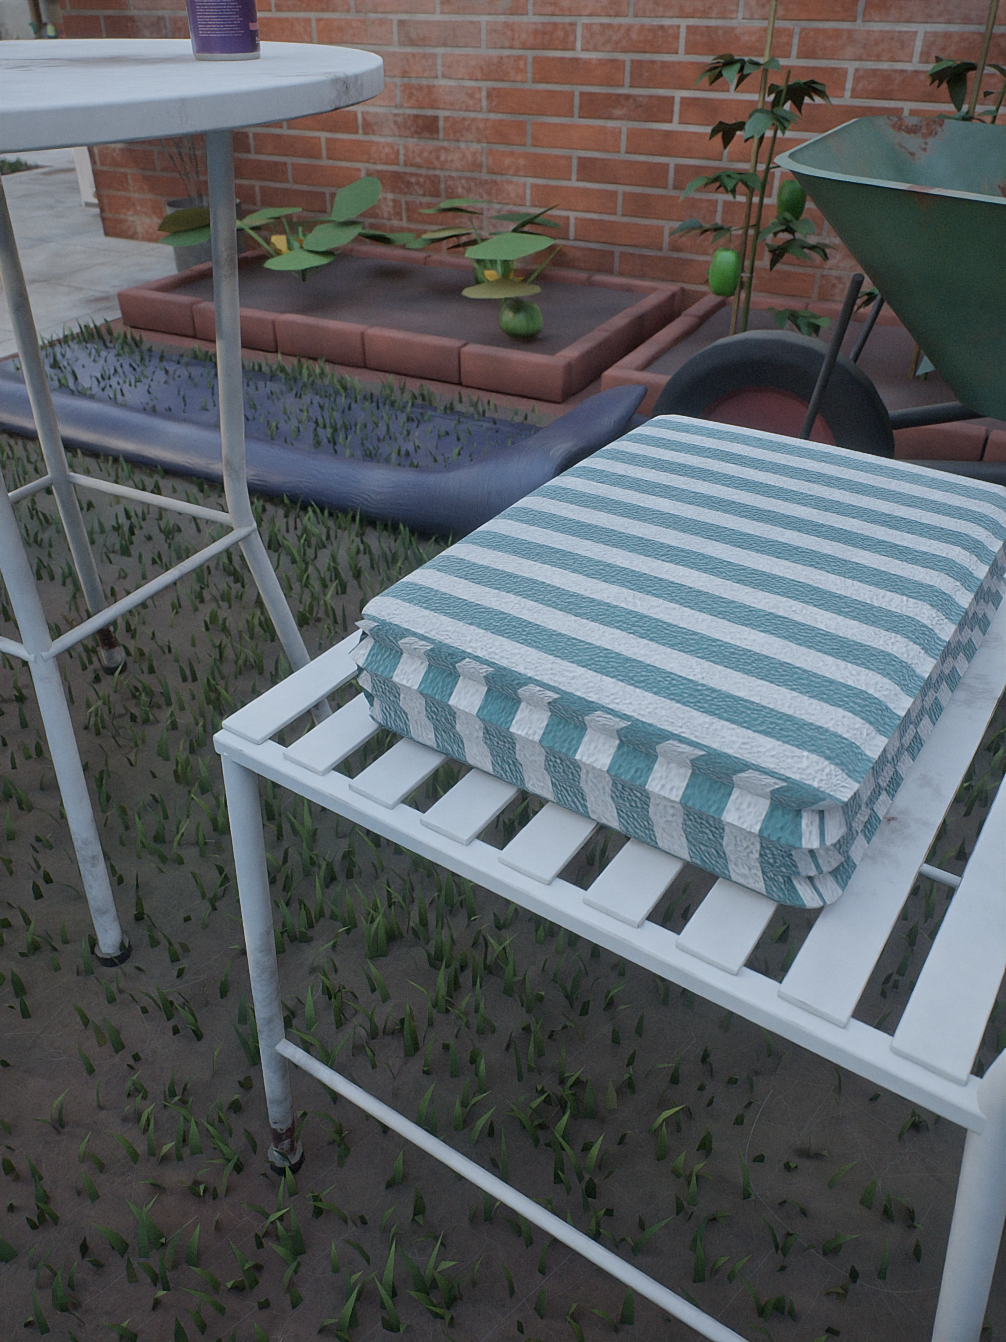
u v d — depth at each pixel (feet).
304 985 3.135
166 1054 2.936
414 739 1.767
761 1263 2.455
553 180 9.120
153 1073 2.885
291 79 2.166
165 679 4.316
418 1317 2.359
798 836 1.363
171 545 5.520
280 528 5.600
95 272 10.511
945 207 3.342
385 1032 2.996
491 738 1.628
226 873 3.523
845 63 7.643
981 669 1.970
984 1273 1.352
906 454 6.333
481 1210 2.564
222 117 2.012
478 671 1.582
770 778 1.362
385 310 8.528
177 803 3.819
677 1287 2.411
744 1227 2.526
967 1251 1.340
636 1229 2.524
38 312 9.297
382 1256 2.472
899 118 4.761
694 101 8.261
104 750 4.068
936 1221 2.535
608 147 8.756
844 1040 1.307
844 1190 2.601
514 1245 2.493
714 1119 2.765
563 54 8.556
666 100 8.356
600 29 8.326
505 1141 2.716
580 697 1.500
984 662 1.990
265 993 2.221
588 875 3.511
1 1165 2.661
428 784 3.826
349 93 2.334
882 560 1.779
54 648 2.849
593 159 8.865
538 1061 2.915
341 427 6.727
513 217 8.905
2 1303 2.383
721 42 7.962
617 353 7.973
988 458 6.113
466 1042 2.967
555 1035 2.986
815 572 1.740
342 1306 2.379
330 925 3.331
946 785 1.692
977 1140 1.246
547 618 1.636
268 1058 2.366
